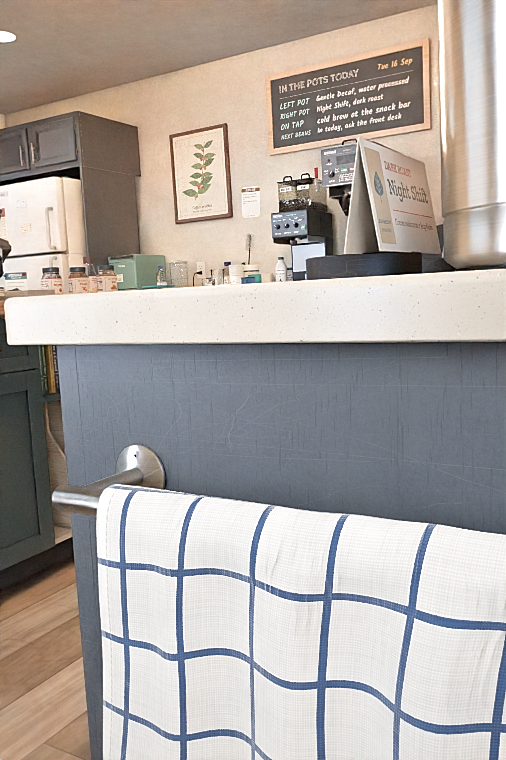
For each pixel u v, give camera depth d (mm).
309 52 4277
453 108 472
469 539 296
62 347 498
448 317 337
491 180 446
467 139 460
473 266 481
